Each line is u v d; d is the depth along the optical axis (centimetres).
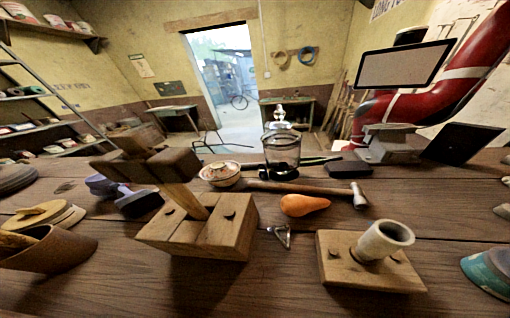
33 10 188.0
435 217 31.2
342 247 23.5
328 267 21.3
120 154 15.0
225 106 691.9
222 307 21.8
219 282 24.6
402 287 18.7
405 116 53.8
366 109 60.8
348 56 216.1
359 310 20.3
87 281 26.5
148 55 259.8
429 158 49.5
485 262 20.2
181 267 27.2
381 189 39.6
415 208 33.5
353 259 21.8
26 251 23.4
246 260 26.0
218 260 27.6
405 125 48.9
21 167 59.1
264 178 47.0
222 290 23.6
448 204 33.7
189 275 25.9
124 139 13.9
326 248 23.6
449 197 35.3
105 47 257.3
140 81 294.2
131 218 38.7
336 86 242.5
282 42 228.9
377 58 56.1
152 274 26.6
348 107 174.1
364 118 64.6
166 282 25.3
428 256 25.1
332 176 46.3
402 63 53.2
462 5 70.6
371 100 59.2
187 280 25.3
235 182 45.0
